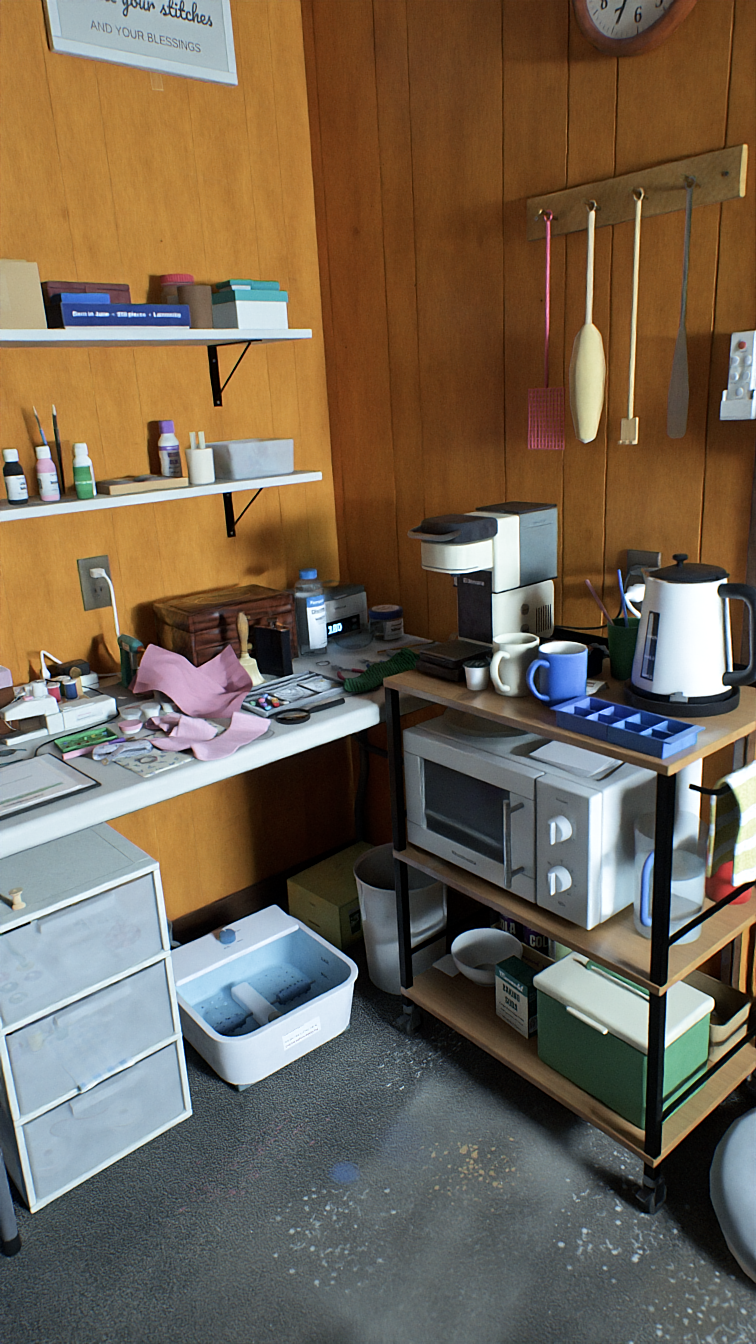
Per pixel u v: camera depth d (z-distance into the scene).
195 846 2.278
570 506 1.782
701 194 1.435
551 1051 1.644
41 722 1.696
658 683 1.440
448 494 2.030
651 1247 1.448
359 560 2.330
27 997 1.528
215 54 1.909
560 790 1.459
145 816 2.168
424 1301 1.383
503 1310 1.364
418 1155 1.637
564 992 1.587
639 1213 1.505
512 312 1.782
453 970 1.939
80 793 1.423
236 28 1.948
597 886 1.475
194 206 1.960
